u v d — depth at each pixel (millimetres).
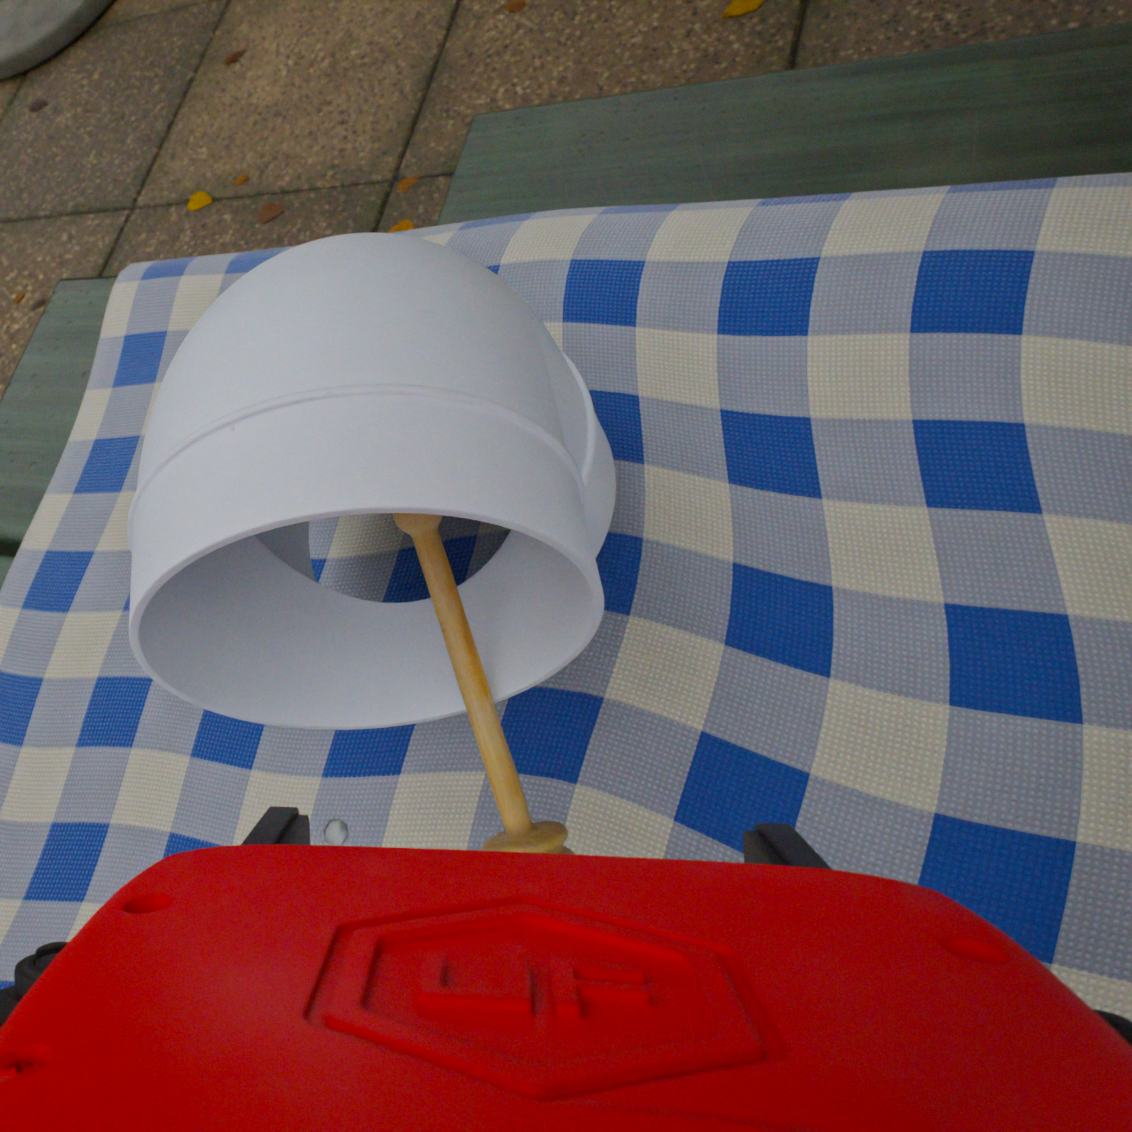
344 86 1753
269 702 277
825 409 312
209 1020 94
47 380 507
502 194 839
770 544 302
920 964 102
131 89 2084
